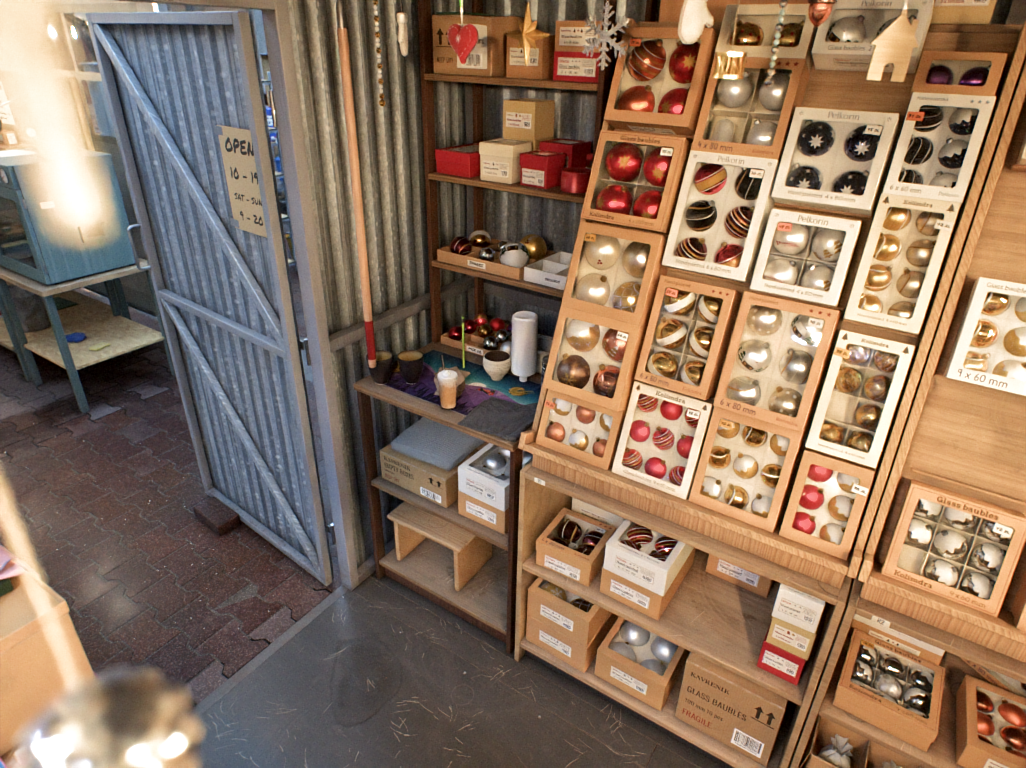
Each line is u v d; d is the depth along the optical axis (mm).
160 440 3323
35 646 921
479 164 2077
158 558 2576
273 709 2005
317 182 1858
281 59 1611
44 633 927
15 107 61
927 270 1322
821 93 1479
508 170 1970
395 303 2296
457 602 2283
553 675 2137
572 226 2306
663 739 1949
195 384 2629
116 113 2169
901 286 1362
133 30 1959
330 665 2150
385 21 1909
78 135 71
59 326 3324
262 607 2370
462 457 2221
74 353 3601
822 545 1435
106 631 2257
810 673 1619
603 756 1897
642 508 1679
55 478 3020
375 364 2002
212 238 2110
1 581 959
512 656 2200
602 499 1719
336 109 1849
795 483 1460
